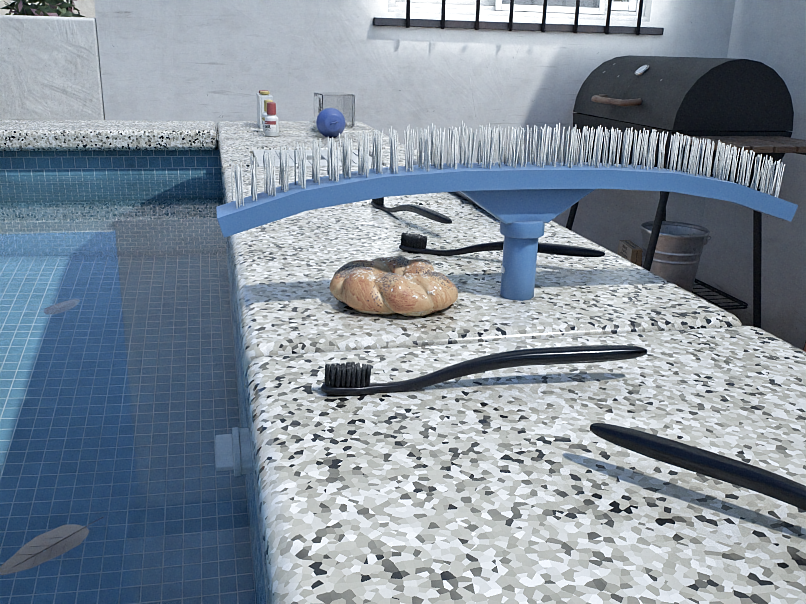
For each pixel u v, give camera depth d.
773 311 2.816
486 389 0.440
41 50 2.458
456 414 0.409
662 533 0.312
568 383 0.451
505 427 0.396
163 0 2.494
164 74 2.562
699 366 0.481
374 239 0.777
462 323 0.545
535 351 0.439
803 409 0.426
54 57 2.473
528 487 0.342
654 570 0.289
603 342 0.516
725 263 3.070
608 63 2.738
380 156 0.547
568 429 0.396
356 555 0.293
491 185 0.556
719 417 0.414
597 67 2.777
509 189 0.560
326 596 0.271
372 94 2.737
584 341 0.517
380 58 2.705
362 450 0.370
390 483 0.343
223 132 1.674
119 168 1.704
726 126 2.246
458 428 0.394
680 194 3.141
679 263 2.510
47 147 1.636
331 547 0.298
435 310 0.559
